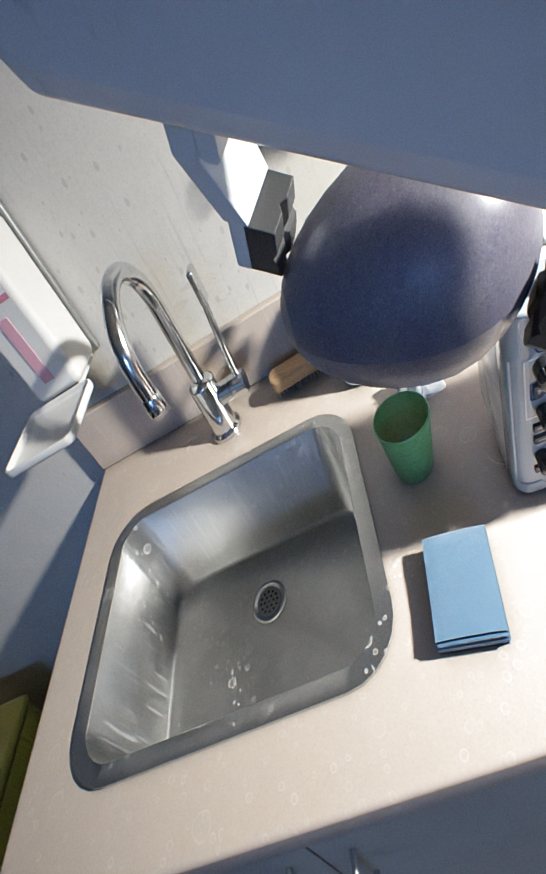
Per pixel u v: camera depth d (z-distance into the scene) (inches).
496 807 19.33
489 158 3.06
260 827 15.71
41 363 25.96
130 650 25.51
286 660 25.24
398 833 19.96
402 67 2.82
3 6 3.45
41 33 3.52
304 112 3.27
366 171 4.63
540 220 4.69
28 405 31.77
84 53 3.52
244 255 5.36
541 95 2.67
